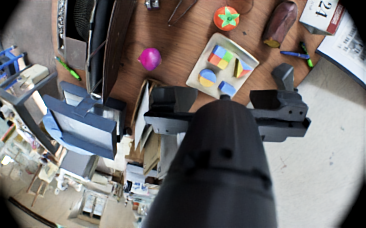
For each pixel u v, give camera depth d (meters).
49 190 2.037
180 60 0.323
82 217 2.422
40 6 0.422
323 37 0.185
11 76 0.565
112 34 0.162
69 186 2.879
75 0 0.137
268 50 0.273
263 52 0.281
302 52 0.249
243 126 0.055
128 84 0.381
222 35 0.249
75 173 1.279
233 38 0.266
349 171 0.104
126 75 0.356
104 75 0.203
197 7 0.218
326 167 0.178
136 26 0.251
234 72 0.324
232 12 0.185
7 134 0.511
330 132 0.197
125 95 0.414
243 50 0.269
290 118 0.076
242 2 0.194
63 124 0.393
